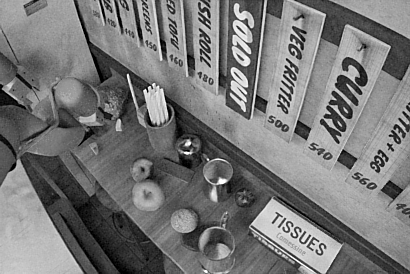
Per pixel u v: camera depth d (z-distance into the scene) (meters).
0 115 0.388
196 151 0.879
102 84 1.196
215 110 0.827
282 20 0.454
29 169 2.016
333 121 0.500
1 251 0.736
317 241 0.717
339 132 0.504
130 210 0.850
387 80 0.405
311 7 0.410
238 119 0.772
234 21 0.519
